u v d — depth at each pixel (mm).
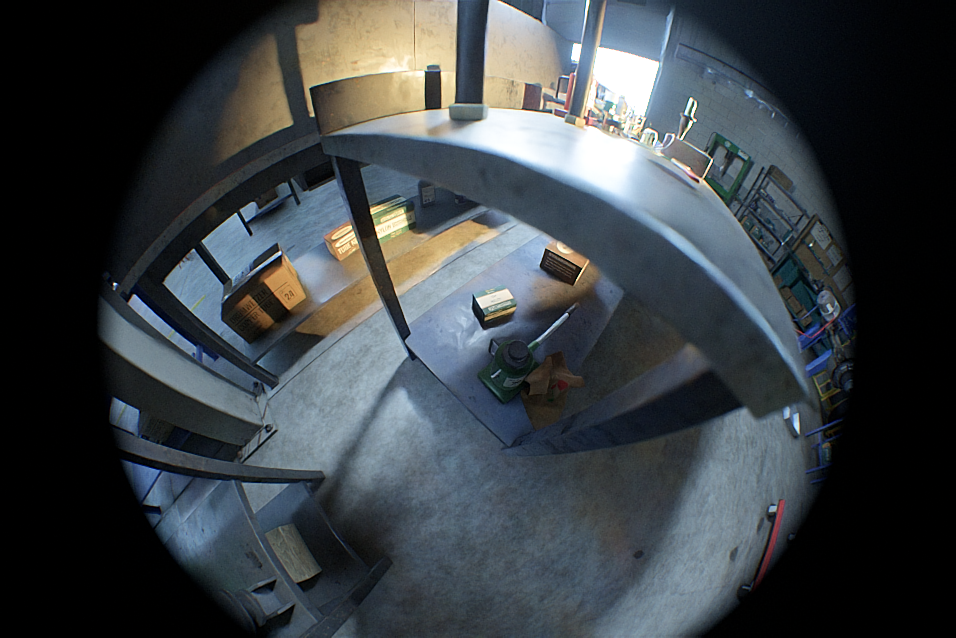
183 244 251
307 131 367
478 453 784
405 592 428
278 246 794
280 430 732
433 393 912
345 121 252
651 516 577
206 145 155
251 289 637
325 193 2104
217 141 176
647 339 1104
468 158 112
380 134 149
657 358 1034
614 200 74
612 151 159
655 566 417
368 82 218
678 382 103
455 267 1329
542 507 662
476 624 353
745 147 1162
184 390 309
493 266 1058
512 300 867
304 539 396
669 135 345
